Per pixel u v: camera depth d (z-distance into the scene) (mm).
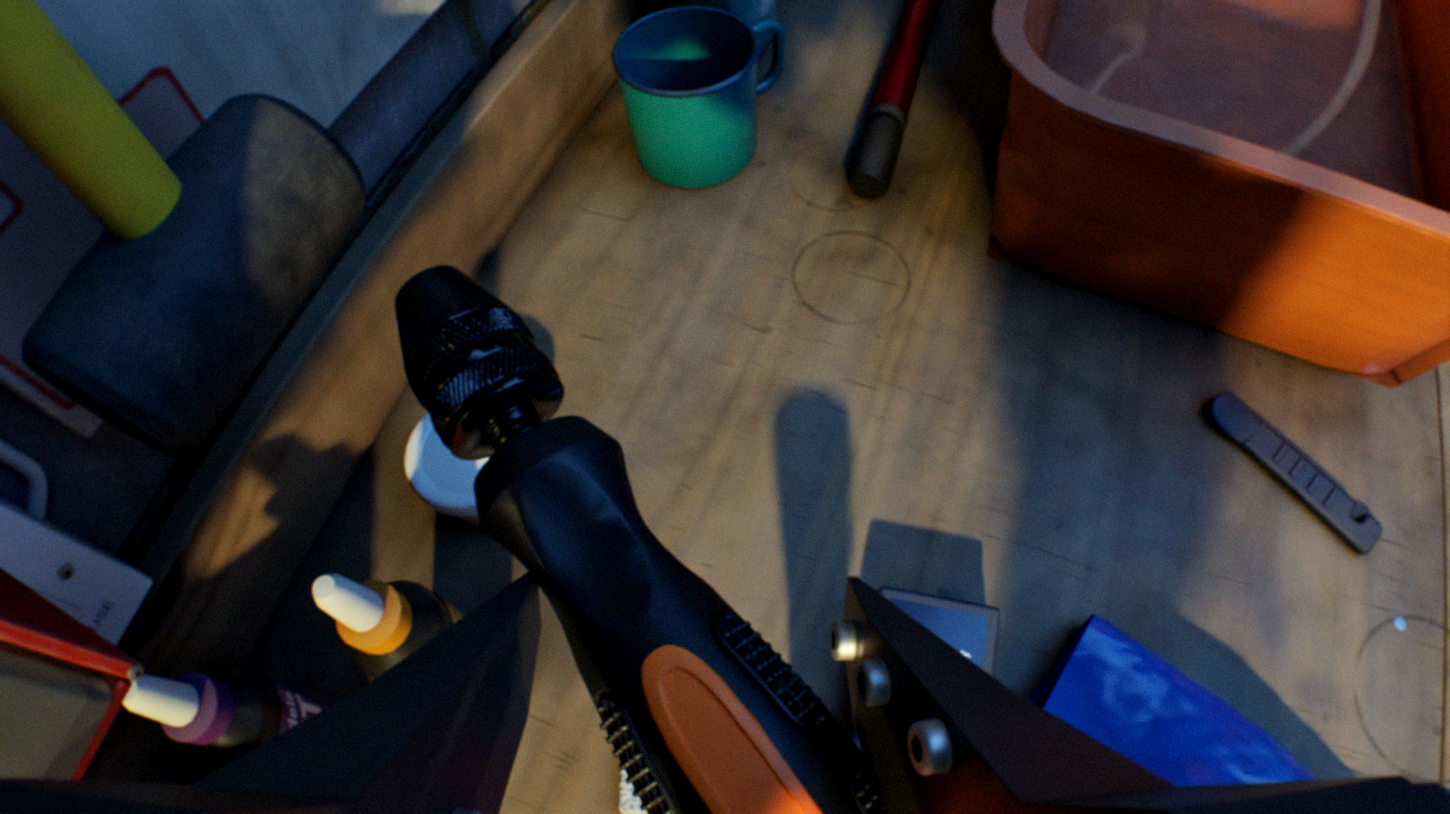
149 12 207
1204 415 424
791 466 414
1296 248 360
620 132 531
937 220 490
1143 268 422
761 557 392
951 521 399
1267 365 438
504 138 451
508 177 469
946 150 518
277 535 366
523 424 126
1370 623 366
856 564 389
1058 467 411
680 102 439
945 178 506
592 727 355
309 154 212
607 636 109
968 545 393
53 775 128
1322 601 372
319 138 215
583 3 478
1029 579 384
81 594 248
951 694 89
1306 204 333
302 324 359
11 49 136
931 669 95
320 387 368
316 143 214
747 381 438
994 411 427
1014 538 394
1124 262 424
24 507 250
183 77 228
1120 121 324
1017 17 358
